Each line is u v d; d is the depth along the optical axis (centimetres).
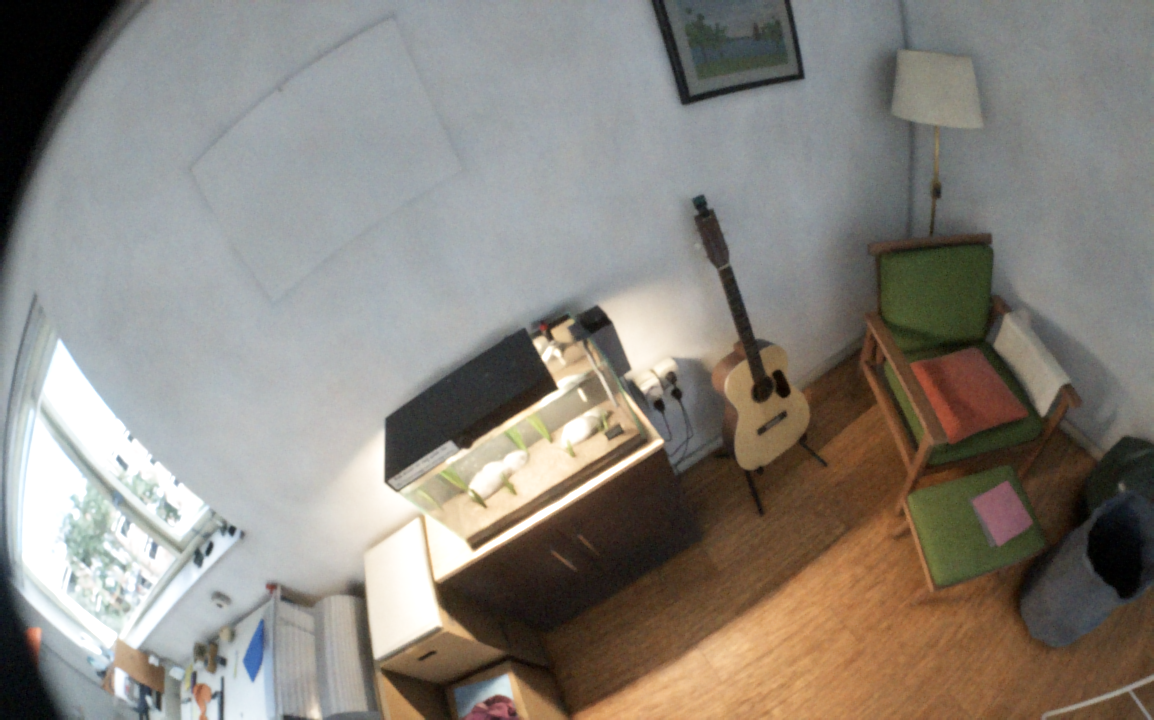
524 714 104.2
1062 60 53.5
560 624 149.9
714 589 151.4
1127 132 47.2
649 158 101.7
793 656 125.1
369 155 66.7
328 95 52.4
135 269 37.9
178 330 54.8
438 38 57.7
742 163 115.6
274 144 51.1
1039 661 85.4
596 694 132.5
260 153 50.0
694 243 125.8
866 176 143.1
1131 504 69.4
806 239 148.2
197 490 75.1
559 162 91.3
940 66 84.8
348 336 87.6
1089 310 102.3
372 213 75.0
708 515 174.4
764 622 137.0
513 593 121.4
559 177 93.8
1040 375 109.8
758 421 152.3
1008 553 92.0
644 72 85.1
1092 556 92.4
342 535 118.0
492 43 64.5
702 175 112.3
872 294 193.2
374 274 83.4
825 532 153.6
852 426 182.8
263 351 74.6
